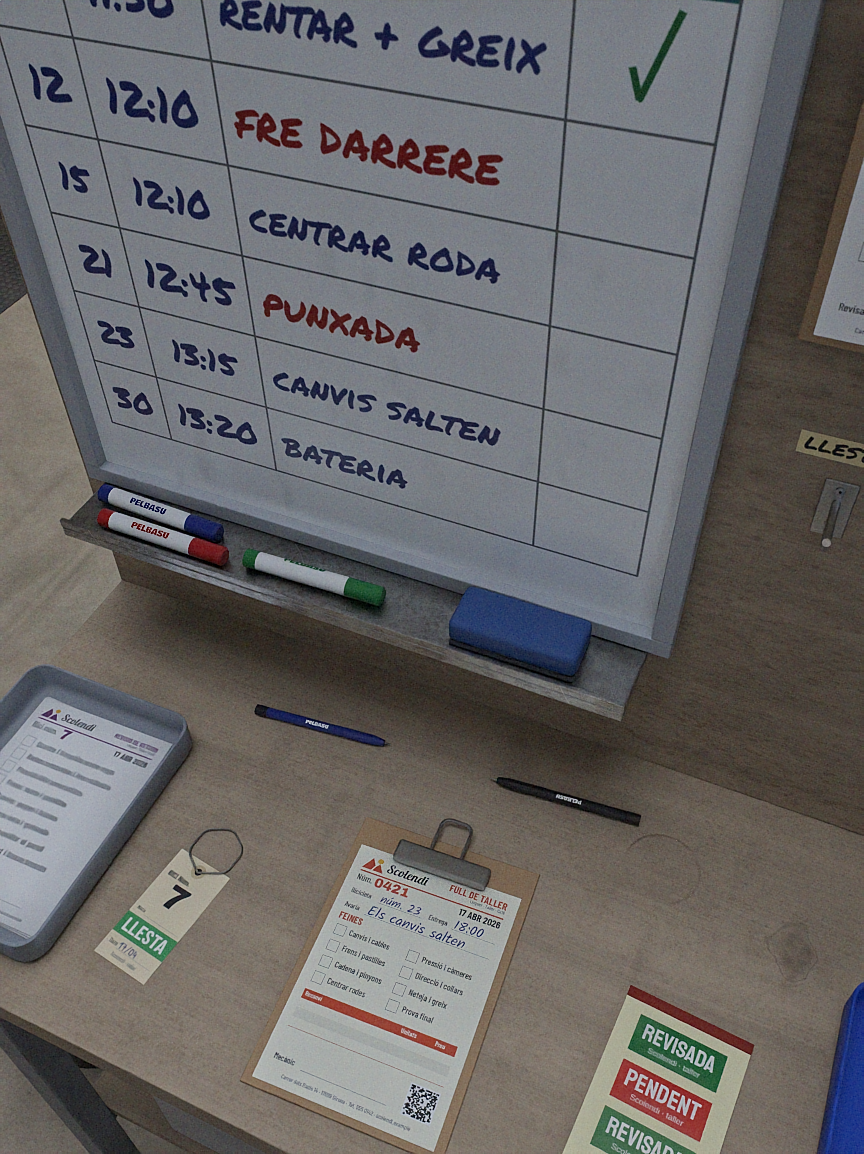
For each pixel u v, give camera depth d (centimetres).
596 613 87.9
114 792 98.2
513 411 77.3
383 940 88.4
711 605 83.1
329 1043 82.7
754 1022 83.6
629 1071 80.8
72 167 79.0
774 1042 82.5
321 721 103.2
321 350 81.1
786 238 61.0
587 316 69.3
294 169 71.0
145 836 95.9
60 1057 122.0
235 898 91.6
